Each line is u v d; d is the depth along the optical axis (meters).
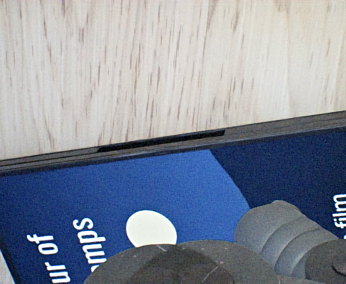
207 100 0.337
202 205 0.344
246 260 0.096
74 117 0.361
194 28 0.323
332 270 0.149
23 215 0.376
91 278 0.096
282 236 0.159
